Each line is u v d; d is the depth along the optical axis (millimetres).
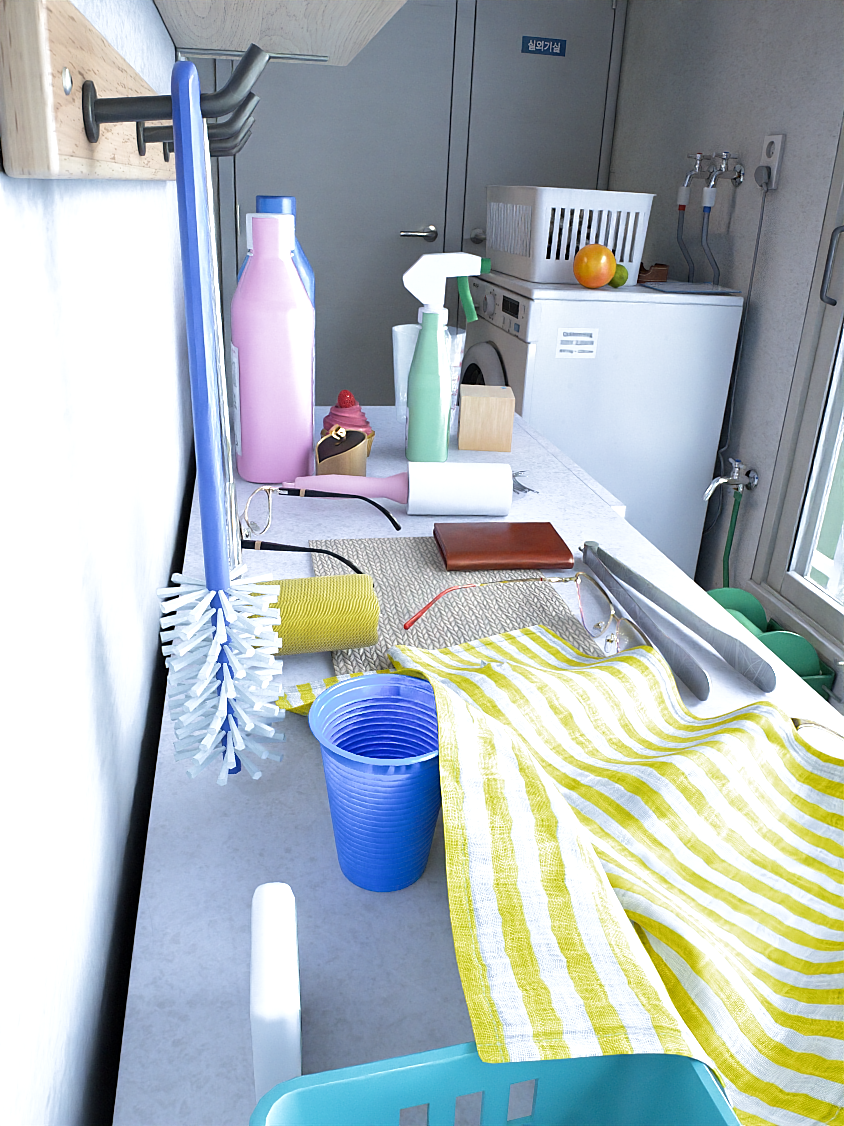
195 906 384
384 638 616
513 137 2827
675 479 2223
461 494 834
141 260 589
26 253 273
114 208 467
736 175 2153
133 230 548
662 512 2255
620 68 2805
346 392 998
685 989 340
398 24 2628
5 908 225
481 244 2949
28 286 275
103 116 288
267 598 382
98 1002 341
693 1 2326
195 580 374
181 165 293
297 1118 232
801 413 1988
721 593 2008
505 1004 261
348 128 2723
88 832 341
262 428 894
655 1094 257
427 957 365
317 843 426
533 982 270
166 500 724
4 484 242
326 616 553
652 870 411
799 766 473
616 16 2734
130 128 407
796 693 576
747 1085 311
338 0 665
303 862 413
